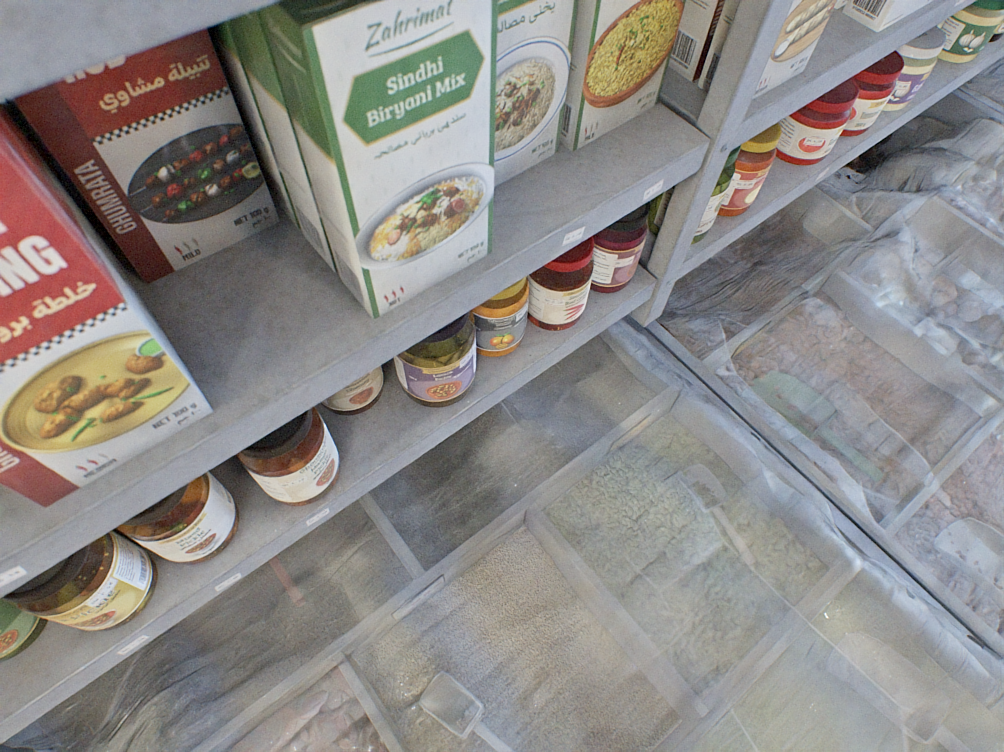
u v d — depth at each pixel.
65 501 0.364
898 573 0.758
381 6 0.273
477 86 0.341
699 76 0.580
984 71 1.366
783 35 0.520
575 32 0.449
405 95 0.315
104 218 0.390
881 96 0.785
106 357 0.313
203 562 0.534
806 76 0.589
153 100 0.357
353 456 0.587
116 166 0.371
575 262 0.579
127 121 0.357
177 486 0.402
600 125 0.525
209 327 0.428
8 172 0.228
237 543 0.543
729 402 0.869
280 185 0.443
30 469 0.333
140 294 0.440
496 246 0.472
